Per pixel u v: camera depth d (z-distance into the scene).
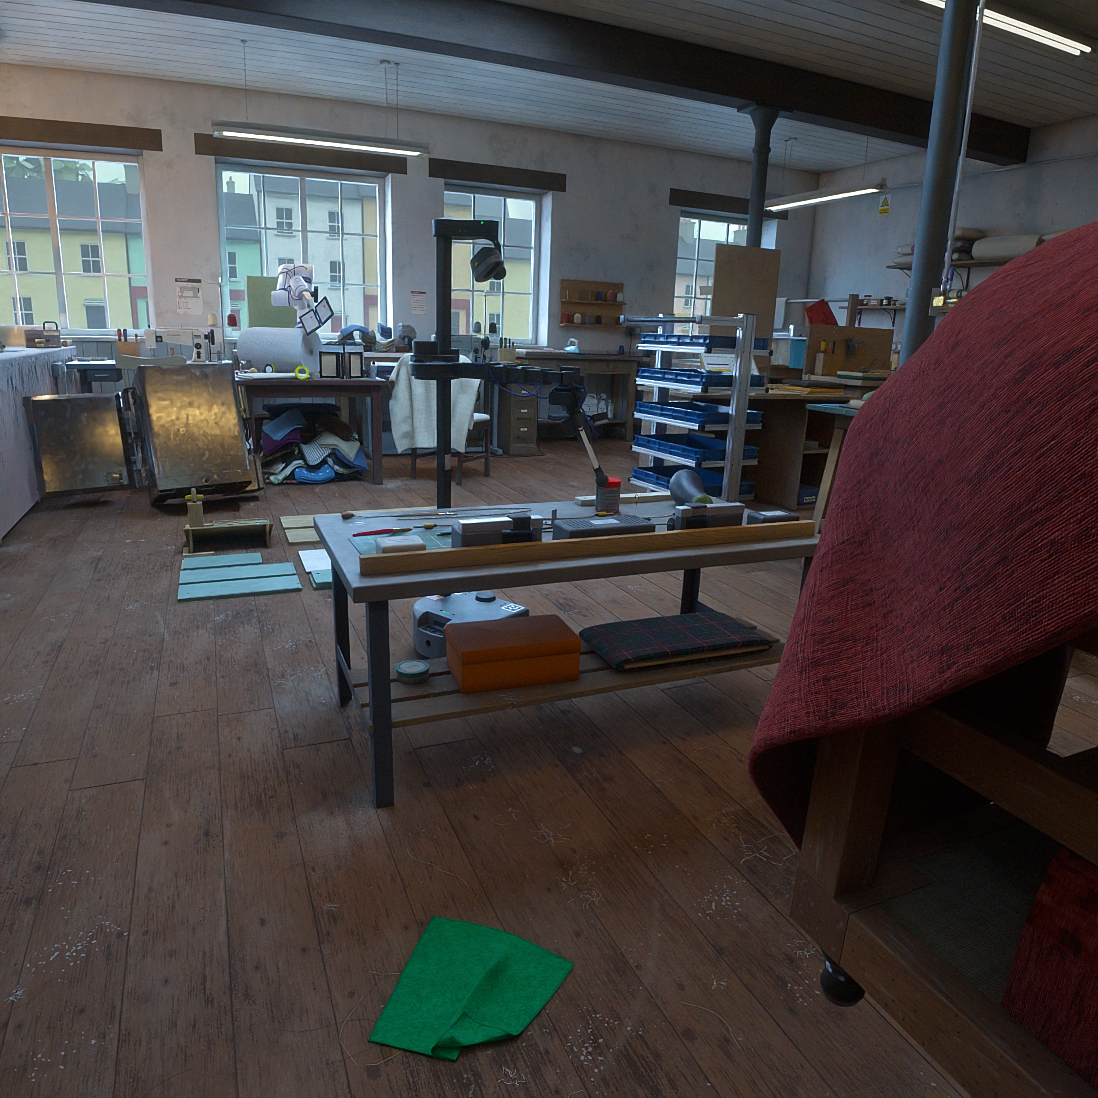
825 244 8.652
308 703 2.245
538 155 7.314
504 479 5.776
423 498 5.032
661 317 3.829
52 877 1.483
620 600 3.228
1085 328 0.341
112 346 6.329
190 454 4.295
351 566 1.689
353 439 5.503
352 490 5.200
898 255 7.740
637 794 1.858
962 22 2.527
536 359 7.418
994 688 0.924
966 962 0.623
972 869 0.740
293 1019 1.202
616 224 7.821
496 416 6.881
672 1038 1.197
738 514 2.018
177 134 6.095
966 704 0.935
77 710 2.139
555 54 4.621
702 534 1.958
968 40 2.544
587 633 2.170
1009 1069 0.532
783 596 3.352
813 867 0.716
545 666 1.918
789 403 5.044
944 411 0.441
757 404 5.343
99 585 3.164
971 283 7.008
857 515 0.563
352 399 6.151
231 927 1.386
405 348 7.064
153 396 4.207
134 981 1.254
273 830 1.668
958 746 0.606
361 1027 1.195
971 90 2.555
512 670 1.890
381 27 4.203
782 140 7.275
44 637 2.621
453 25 4.348
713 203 8.192
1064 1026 0.527
